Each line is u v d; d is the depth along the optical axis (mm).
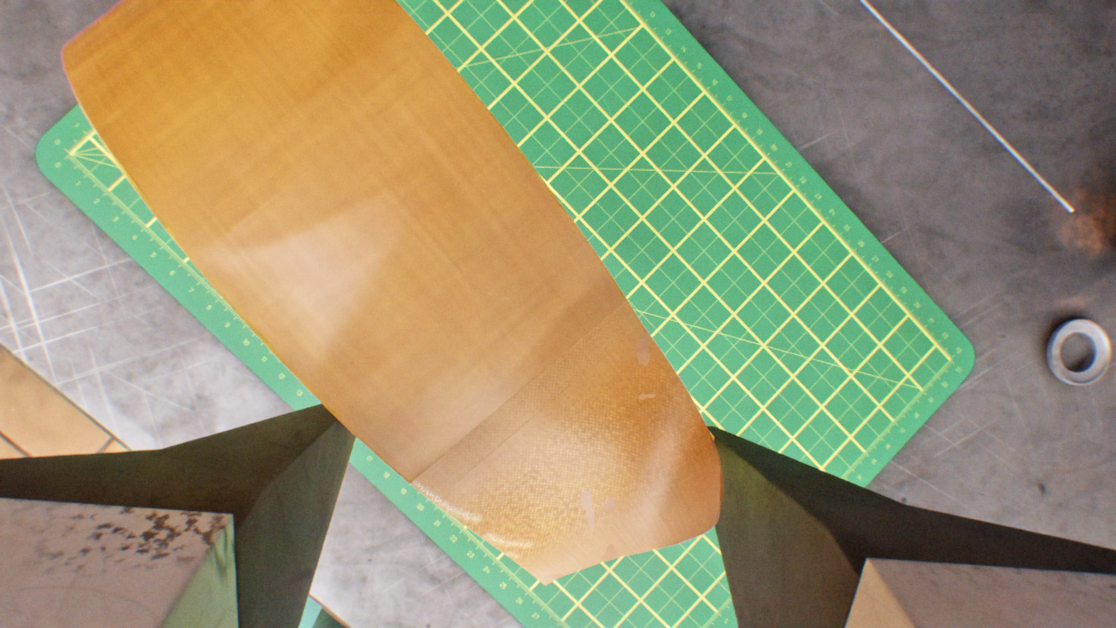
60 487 76
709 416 406
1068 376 431
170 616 59
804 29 413
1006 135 431
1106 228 441
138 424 370
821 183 412
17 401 1177
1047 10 433
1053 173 436
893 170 422
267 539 83
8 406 1175
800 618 90
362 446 381
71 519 68
